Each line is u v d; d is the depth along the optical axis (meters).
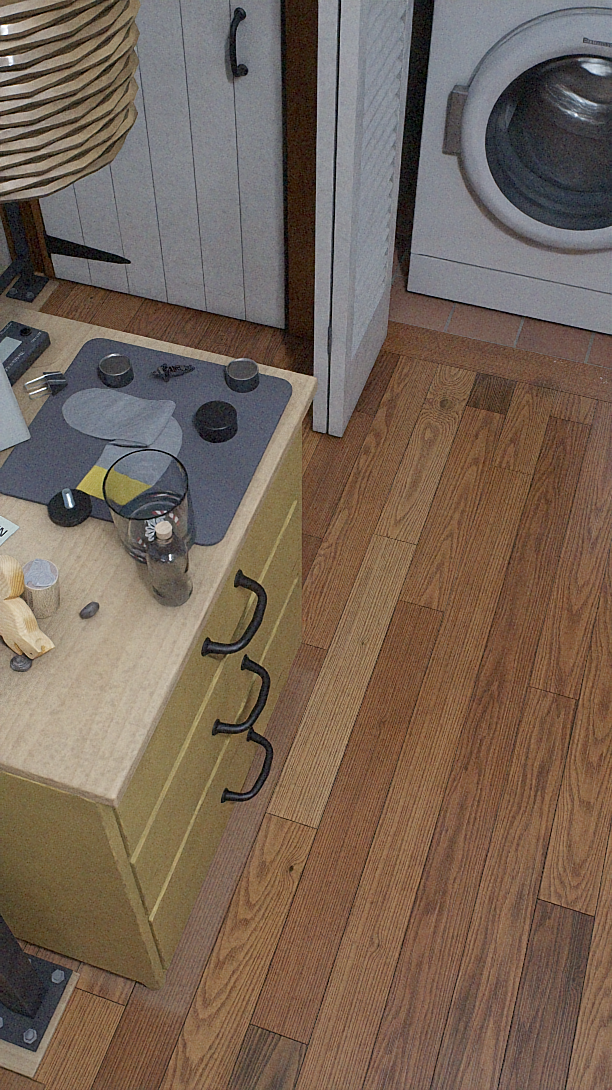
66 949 1.379
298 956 1.494
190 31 1.845
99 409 1.214
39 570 1.012
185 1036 1.429
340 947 1.502
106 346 1.283
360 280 1.923
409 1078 1.399
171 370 1.246
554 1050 1.421
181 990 1.465
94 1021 1.440
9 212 2.238
